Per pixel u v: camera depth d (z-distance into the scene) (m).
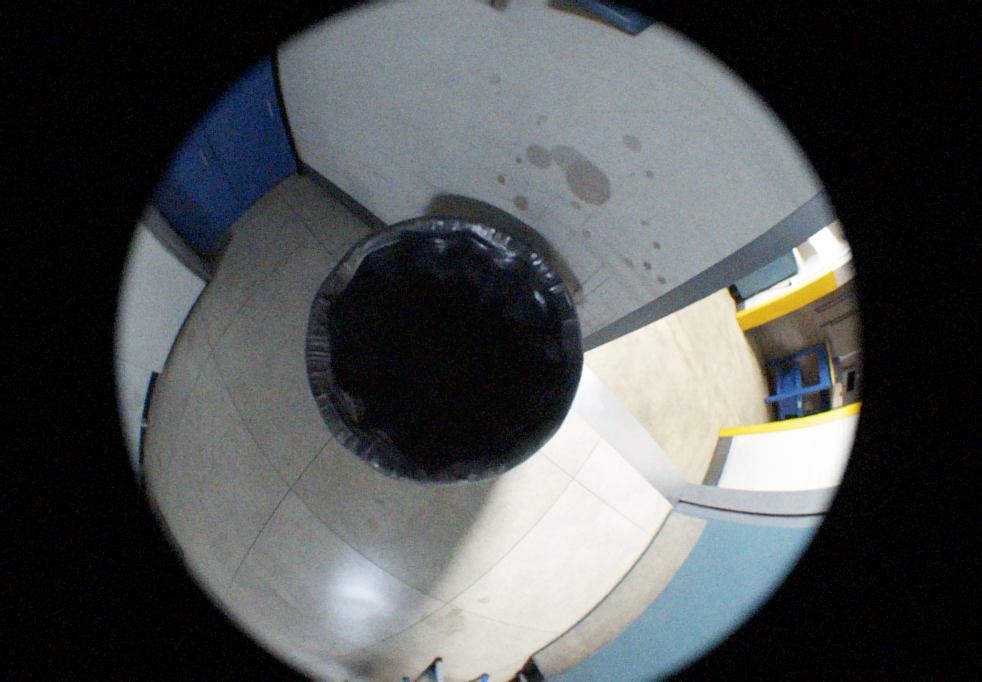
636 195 0.168
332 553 0.423
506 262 0.289
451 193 0.339
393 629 0.359
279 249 0.595
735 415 0.915
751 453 0.553
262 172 0.450
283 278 0.581
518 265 0.290
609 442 0.683
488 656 0.364
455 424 0.469
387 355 0.429
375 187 0.459
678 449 0.745
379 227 0.629
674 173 0.121
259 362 0.509
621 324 0.317
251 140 0.273
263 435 0.464
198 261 0.382
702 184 0.107
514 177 0.246
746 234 0.101
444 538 0.519
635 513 0.643
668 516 0.652
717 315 1.050
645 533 0.629
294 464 0.474
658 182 0.140
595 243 0.251
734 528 0.322
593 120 0.129
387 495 0.521
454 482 0.193
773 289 0.765
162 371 0.300
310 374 0.182
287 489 0.445
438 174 0.316
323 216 0.660
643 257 0.216
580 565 0.559
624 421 0.712
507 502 0.581
